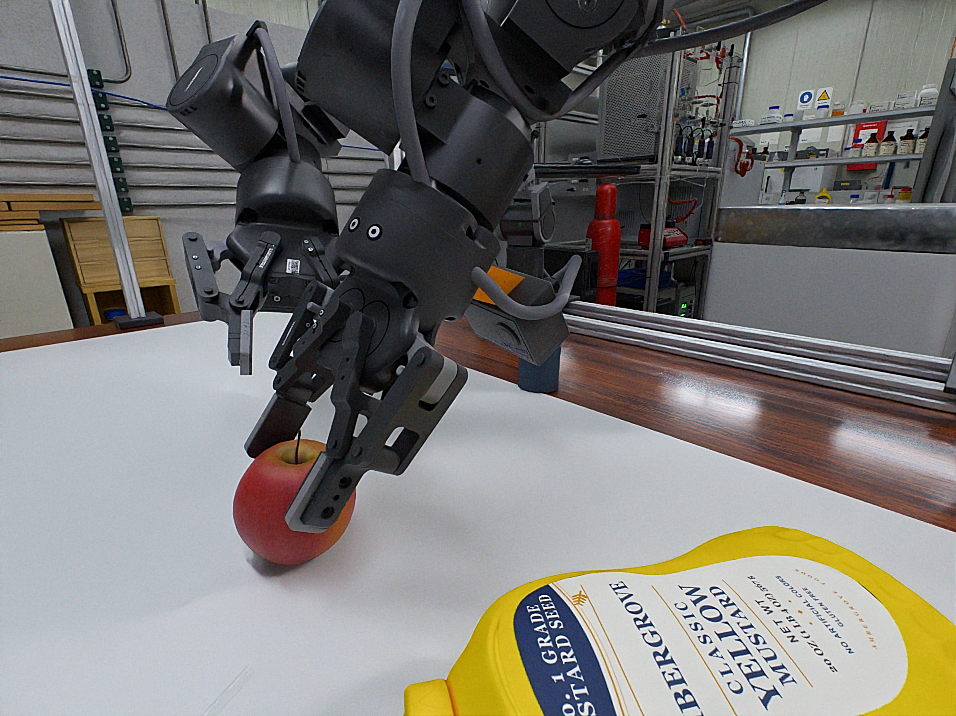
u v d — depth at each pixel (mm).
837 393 465
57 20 641
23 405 463
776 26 5695
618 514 289
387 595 232
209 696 186
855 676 136
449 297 228
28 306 1195
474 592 233
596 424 406
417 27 210
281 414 269
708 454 356
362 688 188
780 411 428
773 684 134
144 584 241
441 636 210
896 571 243
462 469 340
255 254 324
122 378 532
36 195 1186
